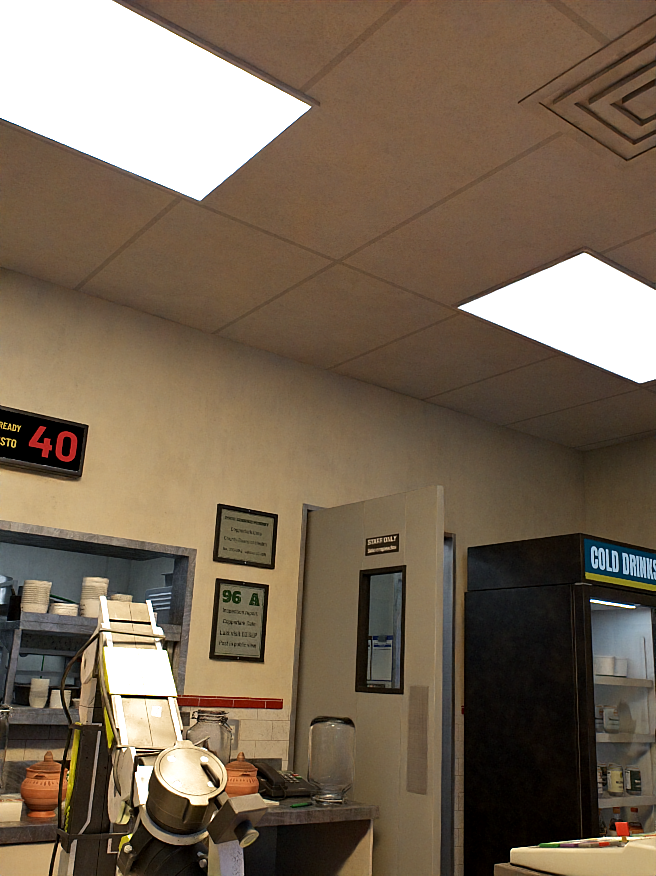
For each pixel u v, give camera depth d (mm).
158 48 1974
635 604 3871
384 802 2998
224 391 3599
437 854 2785
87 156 2395
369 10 1848
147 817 687
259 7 1855
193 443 3458
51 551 9345
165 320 3492
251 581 3495
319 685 3429
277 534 3619
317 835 3102
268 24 1901
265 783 3034
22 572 9111
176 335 3510
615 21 1844
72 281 3200
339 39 1935
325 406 3922
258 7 1855
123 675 880
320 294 3204
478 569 4135
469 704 4002
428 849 2791
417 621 3056
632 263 2861
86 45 1976
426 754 2884
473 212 2605
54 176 2527
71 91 2135
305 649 3554
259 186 2525
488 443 4563
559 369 3819
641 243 2733
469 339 3544
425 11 1843
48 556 9314
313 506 3760
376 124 2221
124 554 3478
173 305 3363
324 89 2100
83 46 1980
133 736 810
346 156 2361
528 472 4720
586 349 3555
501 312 3250
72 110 2207
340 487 3881
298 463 3762
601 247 2769
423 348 3662
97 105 2183
